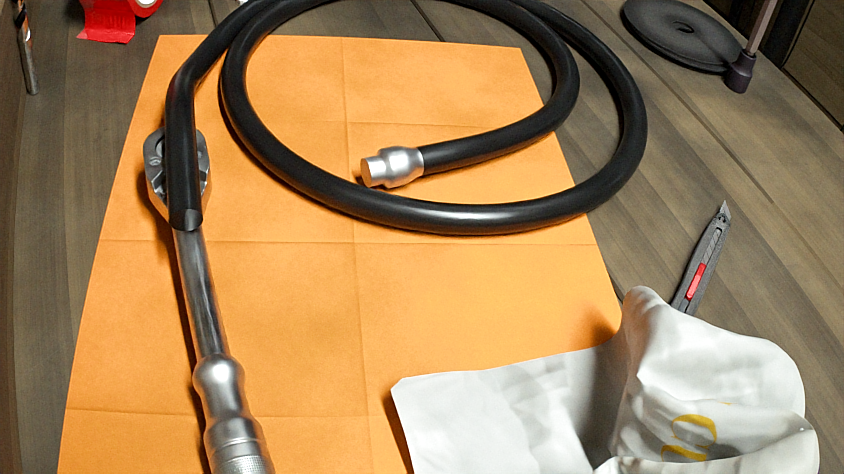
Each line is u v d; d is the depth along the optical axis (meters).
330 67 0.514
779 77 0.633
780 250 0.451
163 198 0.362
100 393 0.305
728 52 0.624
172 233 0.381
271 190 0.416
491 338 0.365
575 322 0.381
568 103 0.499
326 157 0.443
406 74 0.521
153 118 0.446
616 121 0.522
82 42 0.500
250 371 0.329
